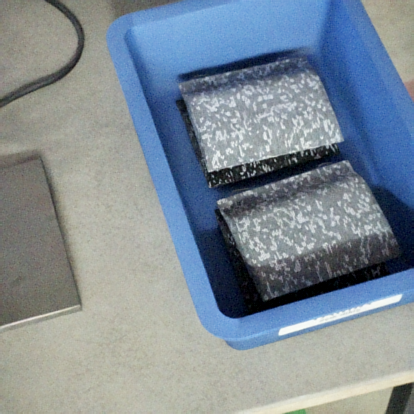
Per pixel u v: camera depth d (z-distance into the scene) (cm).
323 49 100.3
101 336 86.2
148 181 94.3
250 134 91.3
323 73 100.0
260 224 86.3
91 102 99.1
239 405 82.9
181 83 96.6
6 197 91.9
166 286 88.6
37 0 106.1
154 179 84.7
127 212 92.6
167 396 83.4
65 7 105.5
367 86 92.7
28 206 91.4
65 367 84.8
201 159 92.9
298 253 84.9
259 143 91.2
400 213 90.7
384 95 89.8
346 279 86.9
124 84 89.9
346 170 91.2
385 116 90.3
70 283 87.3
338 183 88.7
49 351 85.6
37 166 93.6
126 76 90.4
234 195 90.0
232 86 94.4
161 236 91.2
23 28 104.1
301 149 91.5
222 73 100.0
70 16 104.1
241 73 97.1
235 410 82.7
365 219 86.5
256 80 95.0
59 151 96.2
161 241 91.0
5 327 85.5
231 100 93.2
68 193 93.7
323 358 85.0
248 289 85.9
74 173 94.8
